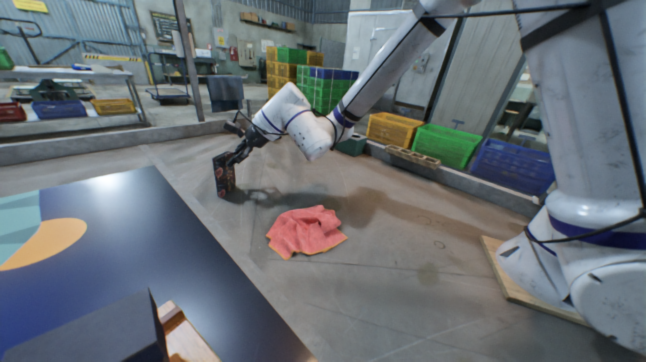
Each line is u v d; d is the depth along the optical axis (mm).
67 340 232
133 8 5667
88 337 236
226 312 416
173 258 508
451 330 433
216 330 388
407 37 475
